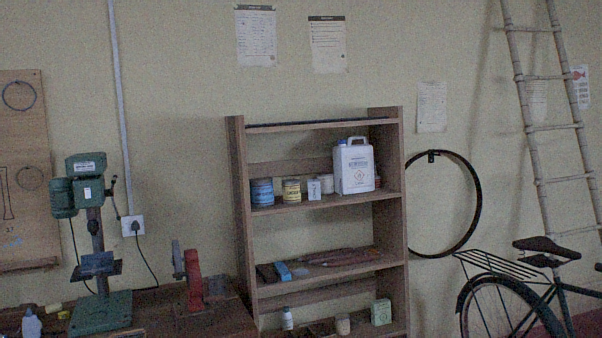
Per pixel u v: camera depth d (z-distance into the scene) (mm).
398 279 2318
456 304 2594
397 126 2192
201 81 2152
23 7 1877
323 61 2357
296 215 2375
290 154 2336
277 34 2262
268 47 2249
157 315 1802
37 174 1926
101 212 2044
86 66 1976
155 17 2058
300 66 2317
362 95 2453
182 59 2114
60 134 1962
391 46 2490
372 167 2270
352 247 2505
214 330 1646
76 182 1710
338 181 2255
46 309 1875
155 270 2147
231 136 2078
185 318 1643
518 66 2587
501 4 2650
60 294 2012
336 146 2284
